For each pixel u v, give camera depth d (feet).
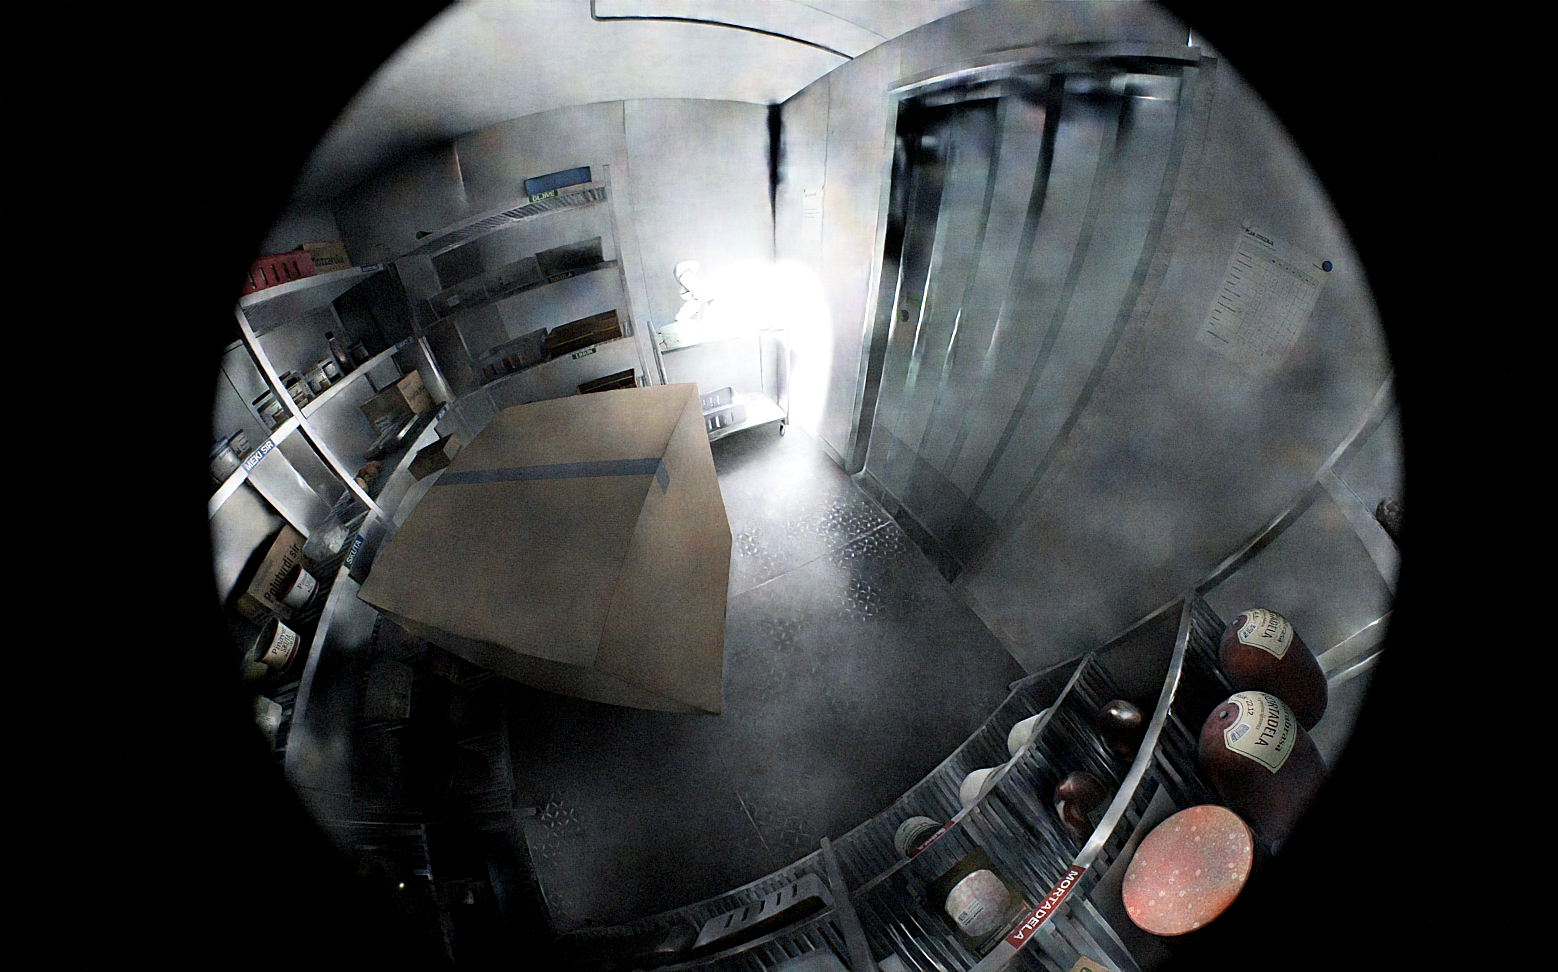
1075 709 1.758
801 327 6.132
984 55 0.999
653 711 3.157
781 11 1.037
